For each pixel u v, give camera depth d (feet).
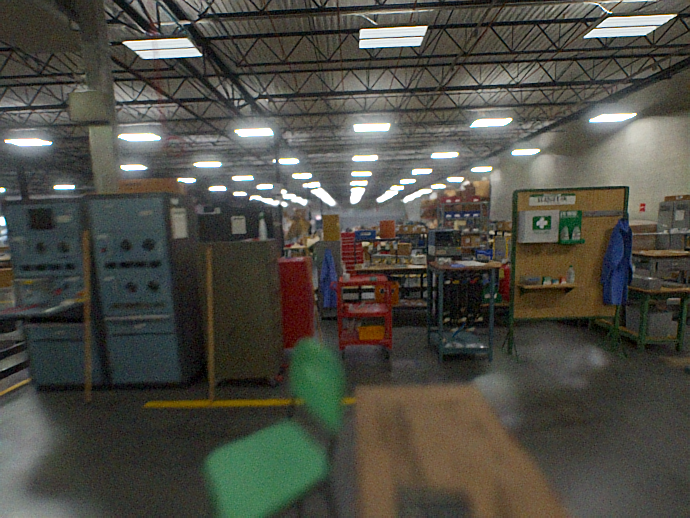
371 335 11.592
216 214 15.767
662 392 8.781
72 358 9.626
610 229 10.843
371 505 3.125
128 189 9.684
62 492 6.100
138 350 9.544
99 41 12.438
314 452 4.131
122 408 8.902
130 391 9.819
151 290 9.387
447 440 4.004
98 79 12.572
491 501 3.123
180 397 9.381
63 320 10.684
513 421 7.773
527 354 11.489
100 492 6.074
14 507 5.796
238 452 4.176
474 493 3.221
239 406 8.817
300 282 11.426
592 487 5.817
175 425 8.063
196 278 10.517
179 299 9.448
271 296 9.324
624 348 10.946
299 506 5.141
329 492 3.827
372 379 10.069
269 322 9.357
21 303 9.460
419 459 3.703
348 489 5.964
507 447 3.846
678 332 11.253
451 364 10.913
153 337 9.479
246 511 3.310
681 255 14.765
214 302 9.317
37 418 8.549
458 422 4.349
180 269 9.554
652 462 6.344
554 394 8.876
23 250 9.008
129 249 9.259
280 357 10.212
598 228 10.848
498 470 3.502
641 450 6.675
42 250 9.209
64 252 9.203
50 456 7.088
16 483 6.352
